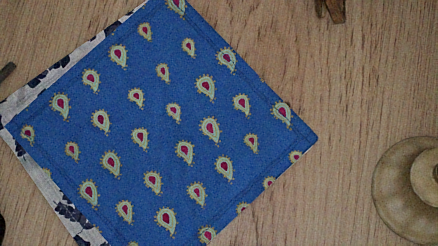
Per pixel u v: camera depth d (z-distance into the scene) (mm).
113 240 735
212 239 739
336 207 745
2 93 768
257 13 784
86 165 749
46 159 751
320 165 753
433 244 738
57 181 746
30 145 753
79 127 757
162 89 764
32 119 758
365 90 768
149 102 761
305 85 769
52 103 761
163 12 780
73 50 777
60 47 777
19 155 752
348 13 784
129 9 785
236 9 785
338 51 776
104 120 758
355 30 780
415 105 765
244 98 762
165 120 758
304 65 773
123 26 777
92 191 744
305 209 745
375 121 762
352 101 766
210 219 738
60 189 745
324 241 739
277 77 771
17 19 783
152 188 745
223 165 749
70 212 741
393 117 762
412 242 739
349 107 765
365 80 770
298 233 740
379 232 740
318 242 739
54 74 768
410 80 770
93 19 783
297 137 755
